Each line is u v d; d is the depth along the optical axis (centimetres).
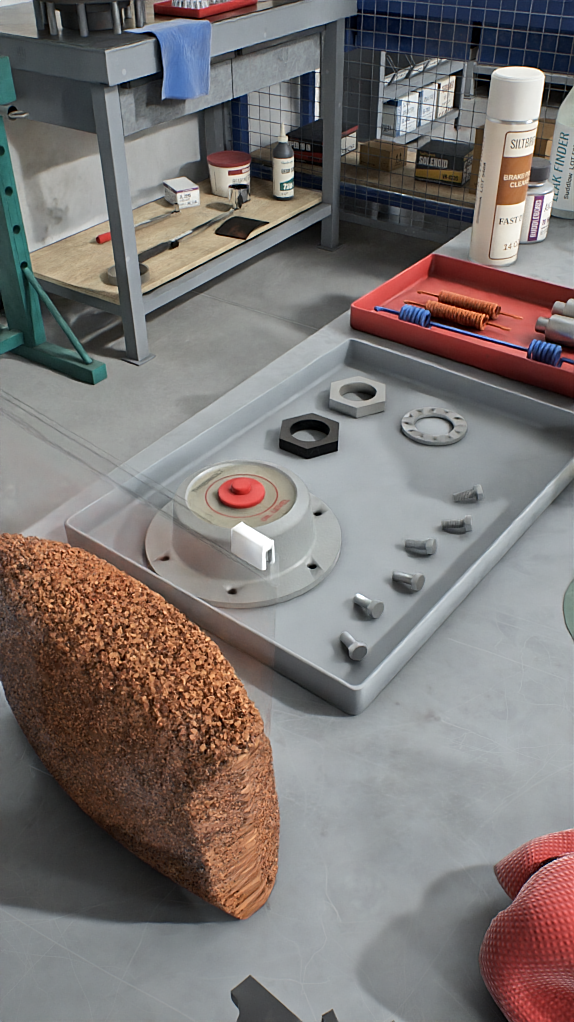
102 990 47.5
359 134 426.5
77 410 262.1
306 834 54.5
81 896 51.6
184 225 324.3
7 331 291.7
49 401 266.3
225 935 49.7
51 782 57.7
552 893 43.7
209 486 74.1
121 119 243.2
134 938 49.6
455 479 82.9
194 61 250.6
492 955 44.1
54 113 260.5
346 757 59.0
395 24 326.9
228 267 306.1
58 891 51.8
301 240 365.3
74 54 232.6
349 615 69.0
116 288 281.6
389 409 92.8
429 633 66.6
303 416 89.4
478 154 338.4
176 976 48.0
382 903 51.1
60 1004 47.0
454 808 55.9
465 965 48.3
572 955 42.0
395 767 58.3
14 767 58.6
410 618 68.7
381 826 54.9
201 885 47.8
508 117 110.6
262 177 383.6
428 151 352.1
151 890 51.8
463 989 47.4
